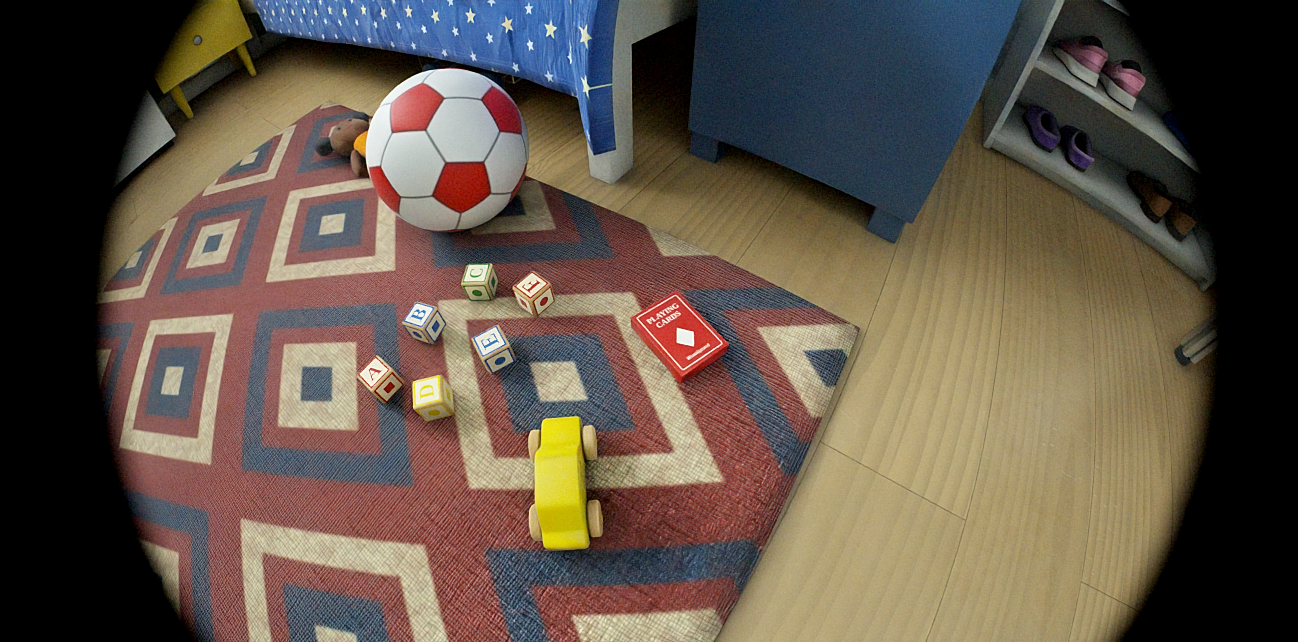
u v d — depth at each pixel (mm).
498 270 552
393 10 593
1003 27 329
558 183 670
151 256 577
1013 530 373
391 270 550
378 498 379
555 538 340
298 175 694
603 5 348
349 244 580
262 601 300
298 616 300
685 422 441
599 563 360
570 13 374
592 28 362
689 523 383
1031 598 328
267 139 812
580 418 416
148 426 386
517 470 407
